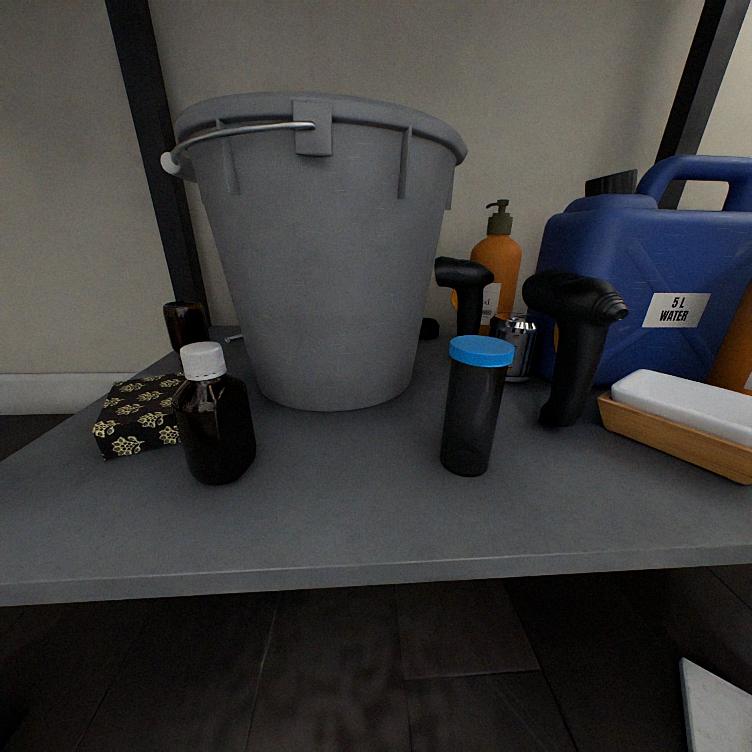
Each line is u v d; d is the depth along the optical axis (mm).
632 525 217
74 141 554
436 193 291
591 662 327
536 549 199
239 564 187
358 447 291
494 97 570
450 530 211
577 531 212
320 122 212
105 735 273
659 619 365
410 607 372
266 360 334
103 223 607
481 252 497
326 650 332
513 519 220
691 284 359
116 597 185
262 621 356
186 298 596
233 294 325
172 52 517
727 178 366
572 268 369
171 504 227
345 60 535
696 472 268
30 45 502
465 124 583
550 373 414
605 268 346
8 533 203
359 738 274
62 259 627
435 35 530
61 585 178
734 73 580
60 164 566
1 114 533
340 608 369
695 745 266
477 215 646
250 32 513
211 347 218
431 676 314
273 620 357
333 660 324
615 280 351
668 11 538
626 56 559
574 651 335
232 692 300
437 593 387
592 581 404
